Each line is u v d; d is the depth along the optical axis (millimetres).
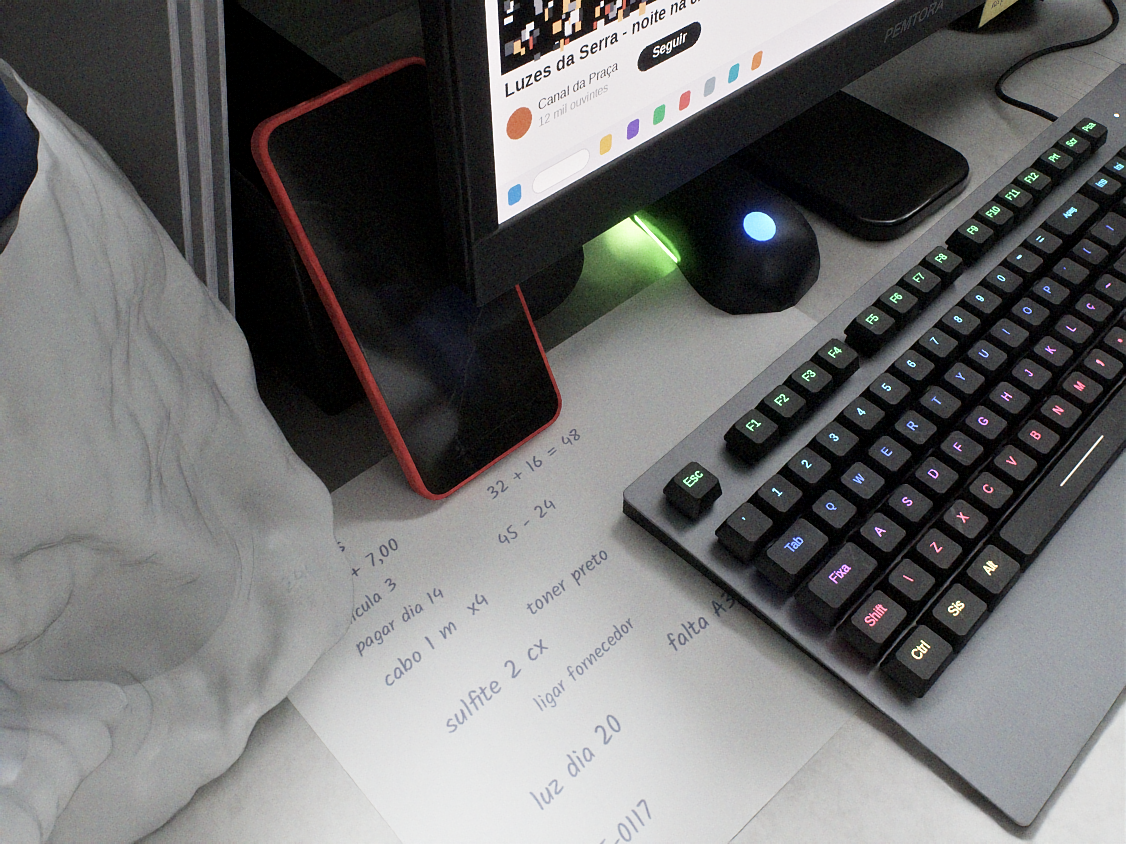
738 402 449
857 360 450
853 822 353
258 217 394
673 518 411
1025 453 426
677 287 522
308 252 377
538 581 413
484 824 352
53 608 311
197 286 330
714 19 400
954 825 352
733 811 355
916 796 359
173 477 332
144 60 370
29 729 307
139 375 302
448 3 306
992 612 393
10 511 268
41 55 440
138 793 339
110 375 282
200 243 403
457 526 430
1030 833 350
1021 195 519
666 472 425
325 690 383
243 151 530
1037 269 489
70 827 327
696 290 520
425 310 410
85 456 278
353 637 397
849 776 363
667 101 410
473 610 405
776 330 503
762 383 456
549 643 396
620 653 393
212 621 360
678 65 401
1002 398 438
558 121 372
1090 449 424
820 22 453
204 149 376
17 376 255
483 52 324
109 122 413
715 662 390
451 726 374
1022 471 416
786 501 401
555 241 408
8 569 291
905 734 373
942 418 430
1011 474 414
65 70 427
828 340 473
